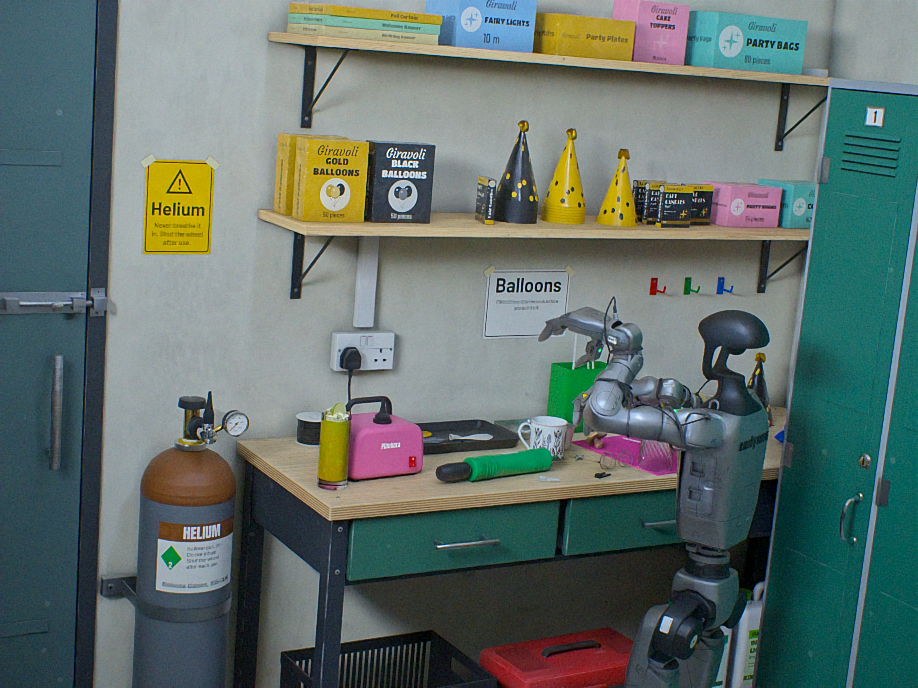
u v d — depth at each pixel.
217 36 3.139
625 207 3.517
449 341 3.578
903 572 3.132
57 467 3.092
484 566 3.191
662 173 3.784
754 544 4.163
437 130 3.442
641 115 3.714
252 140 3.226
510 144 3.546
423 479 3.168
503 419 3.703
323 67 3.271
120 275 3.145
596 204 3.704
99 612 3.282
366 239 3.383
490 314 3.617
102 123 3.047
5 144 2.963
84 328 3.120
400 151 3.183
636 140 3.723
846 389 3.258
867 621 3.225
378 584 3.624
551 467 3.341
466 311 3.584
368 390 3.497
